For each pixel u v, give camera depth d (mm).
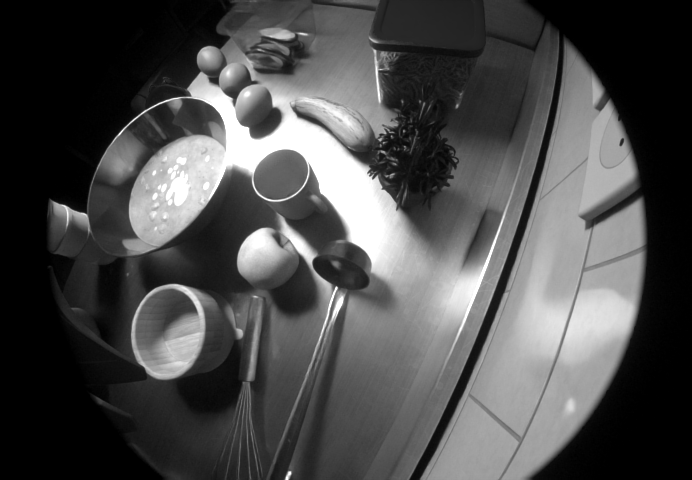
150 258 415
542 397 119
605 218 129
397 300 338
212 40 725
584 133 191
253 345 326
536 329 158
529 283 197
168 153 411
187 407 336
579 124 206
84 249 350
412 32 311
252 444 288
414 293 338
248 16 2056
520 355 162
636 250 93
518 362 160
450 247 348
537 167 293
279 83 483
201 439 321
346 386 318
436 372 230
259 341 336
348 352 329
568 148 218
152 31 1596
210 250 401
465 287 275
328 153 419
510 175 285
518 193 254
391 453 232
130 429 138
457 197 366
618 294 97
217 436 319
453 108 397
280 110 462
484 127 392
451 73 349
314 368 310
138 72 1683
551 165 248
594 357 96
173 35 1772
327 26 517
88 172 1817
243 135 458
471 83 420
